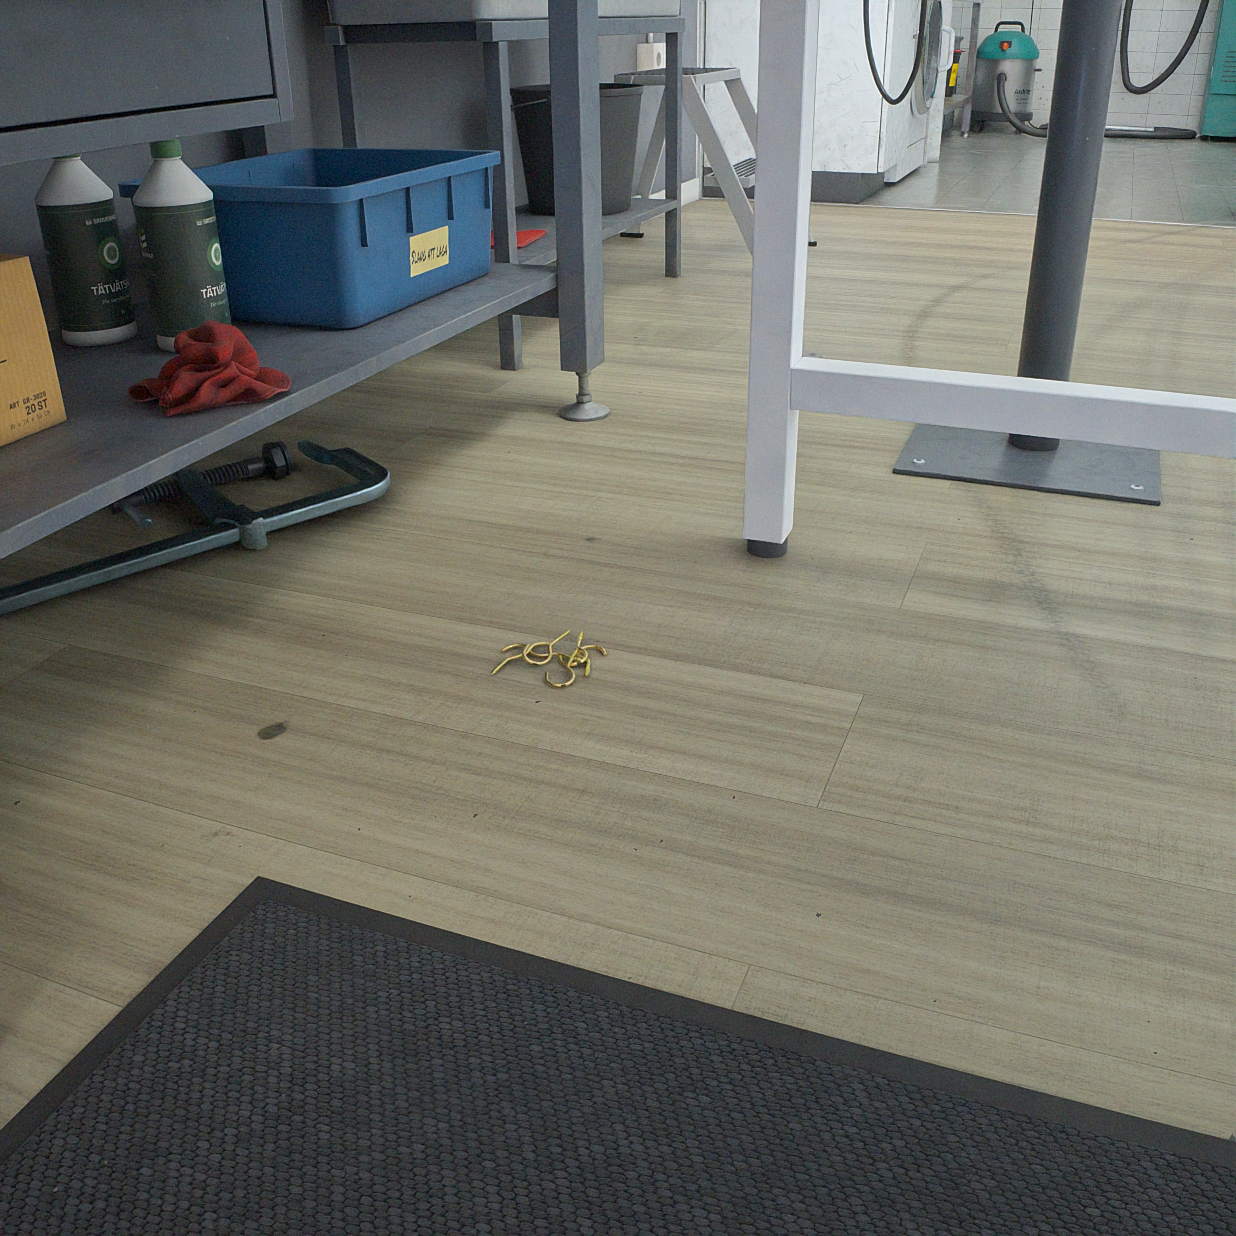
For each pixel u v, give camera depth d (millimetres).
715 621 1216
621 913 826
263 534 1390
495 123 1888
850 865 868
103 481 982
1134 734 1016
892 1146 642
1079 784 952
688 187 3815
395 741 1025
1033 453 1634
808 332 2288
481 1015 733
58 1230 599
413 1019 731
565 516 1473
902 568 1323
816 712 1057
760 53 1121
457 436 1757
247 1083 686
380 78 2182
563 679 1116
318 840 903
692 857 880
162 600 1280
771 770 978
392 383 2015
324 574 1333
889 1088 677
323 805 944
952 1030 724
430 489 1564
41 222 1341
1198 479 1561
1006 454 1631
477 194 1636
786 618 1220
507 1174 630
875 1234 594
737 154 3856
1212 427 1112
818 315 2414
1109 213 3597
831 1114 662
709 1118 661
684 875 861
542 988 753
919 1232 594
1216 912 812
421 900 841
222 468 1556
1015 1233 592
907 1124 654
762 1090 678
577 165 1640
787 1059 698
